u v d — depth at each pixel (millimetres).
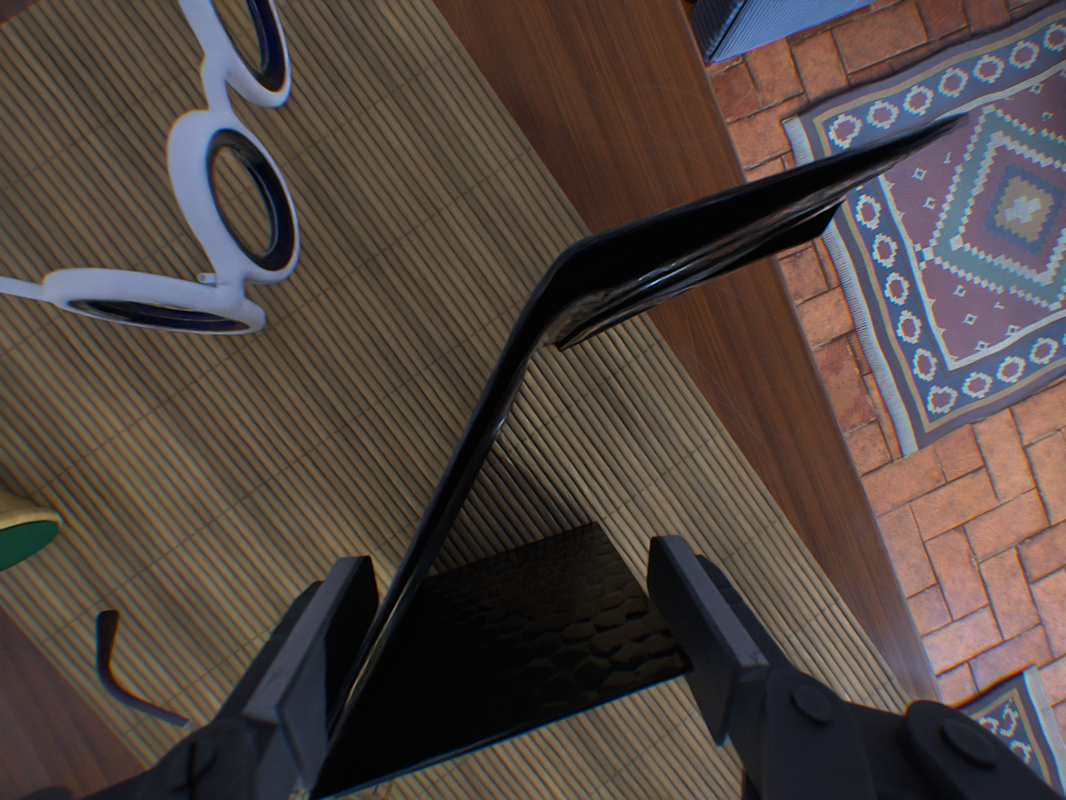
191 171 94
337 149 143
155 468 142
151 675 144
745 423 163
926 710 54
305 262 144
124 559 142
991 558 1072
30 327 137
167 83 138
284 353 144
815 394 165
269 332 143
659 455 157
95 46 136
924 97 1005
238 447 144
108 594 142
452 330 149
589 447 154
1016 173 1032
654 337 155
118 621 143
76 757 147
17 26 134
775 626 163
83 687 143
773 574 162
